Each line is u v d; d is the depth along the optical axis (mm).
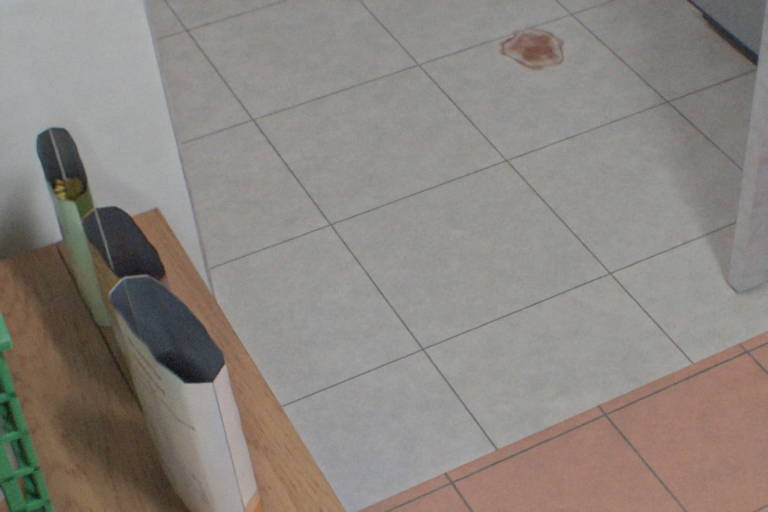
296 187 2888
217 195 2875
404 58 3197
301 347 2572
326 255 2743
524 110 3055
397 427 2435
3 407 1349
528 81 3128
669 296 2647
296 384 2509
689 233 2769
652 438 2408
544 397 2477
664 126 3007
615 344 2563
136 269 1341
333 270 2713
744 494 2321
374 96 3099
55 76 1449
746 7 3033
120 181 1572
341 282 2690
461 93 3101
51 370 1386
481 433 2422
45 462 1305
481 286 2675
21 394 1364
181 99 3104
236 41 3256
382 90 3114
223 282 2695
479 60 3187
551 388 2492
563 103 3070
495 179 2894
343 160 2946
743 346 2554
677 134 2987
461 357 2548
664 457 2378
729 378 2501
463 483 2347
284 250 2755
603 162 2927
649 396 2474
